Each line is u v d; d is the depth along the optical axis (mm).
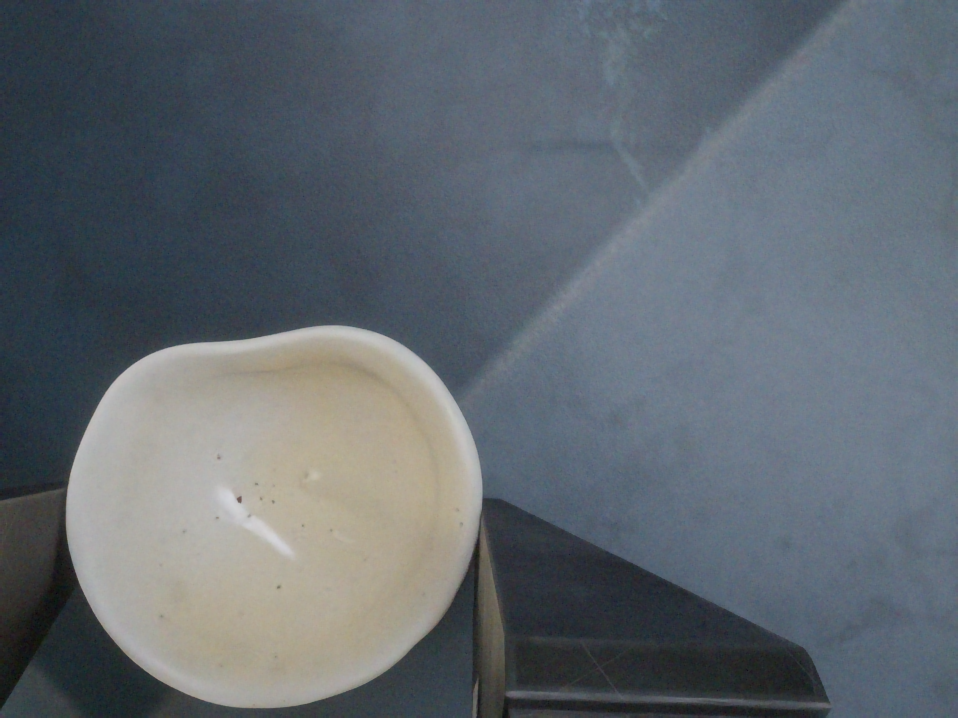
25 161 161
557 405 155
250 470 148
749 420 153
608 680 53
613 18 154
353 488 148
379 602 132
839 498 152
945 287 151
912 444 151
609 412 154
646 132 154
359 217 157
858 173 151
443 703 157
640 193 154
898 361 151
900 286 151
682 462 154
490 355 156
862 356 152
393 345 122
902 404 151
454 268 156
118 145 160
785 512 152
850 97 151
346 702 158
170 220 160
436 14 156
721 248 153
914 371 151
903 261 151
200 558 141
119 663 161
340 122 157
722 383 153
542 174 155
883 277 151
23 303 162
